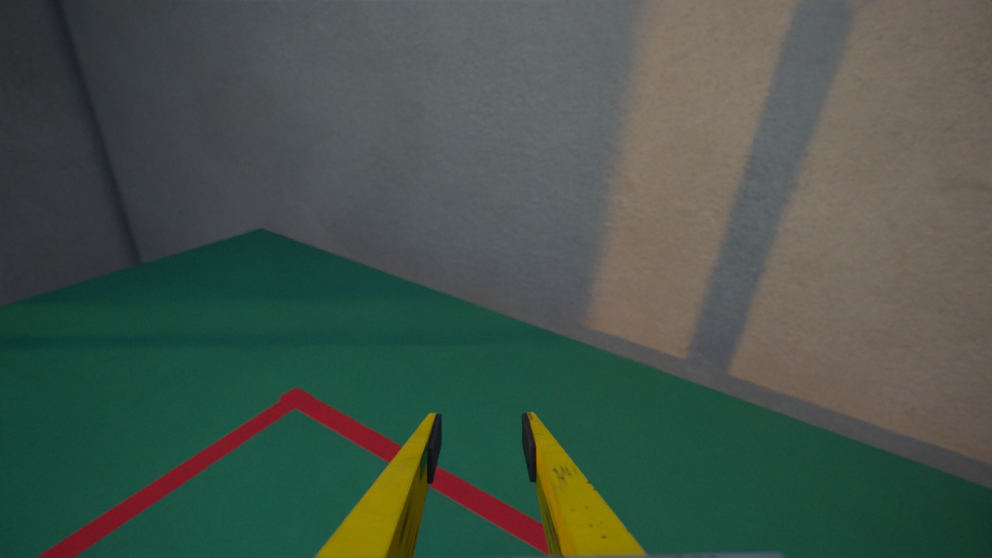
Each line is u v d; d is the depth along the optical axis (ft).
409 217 2.806
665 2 1.745
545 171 2.243
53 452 1.302
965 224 1.541
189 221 4.198
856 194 1.661
